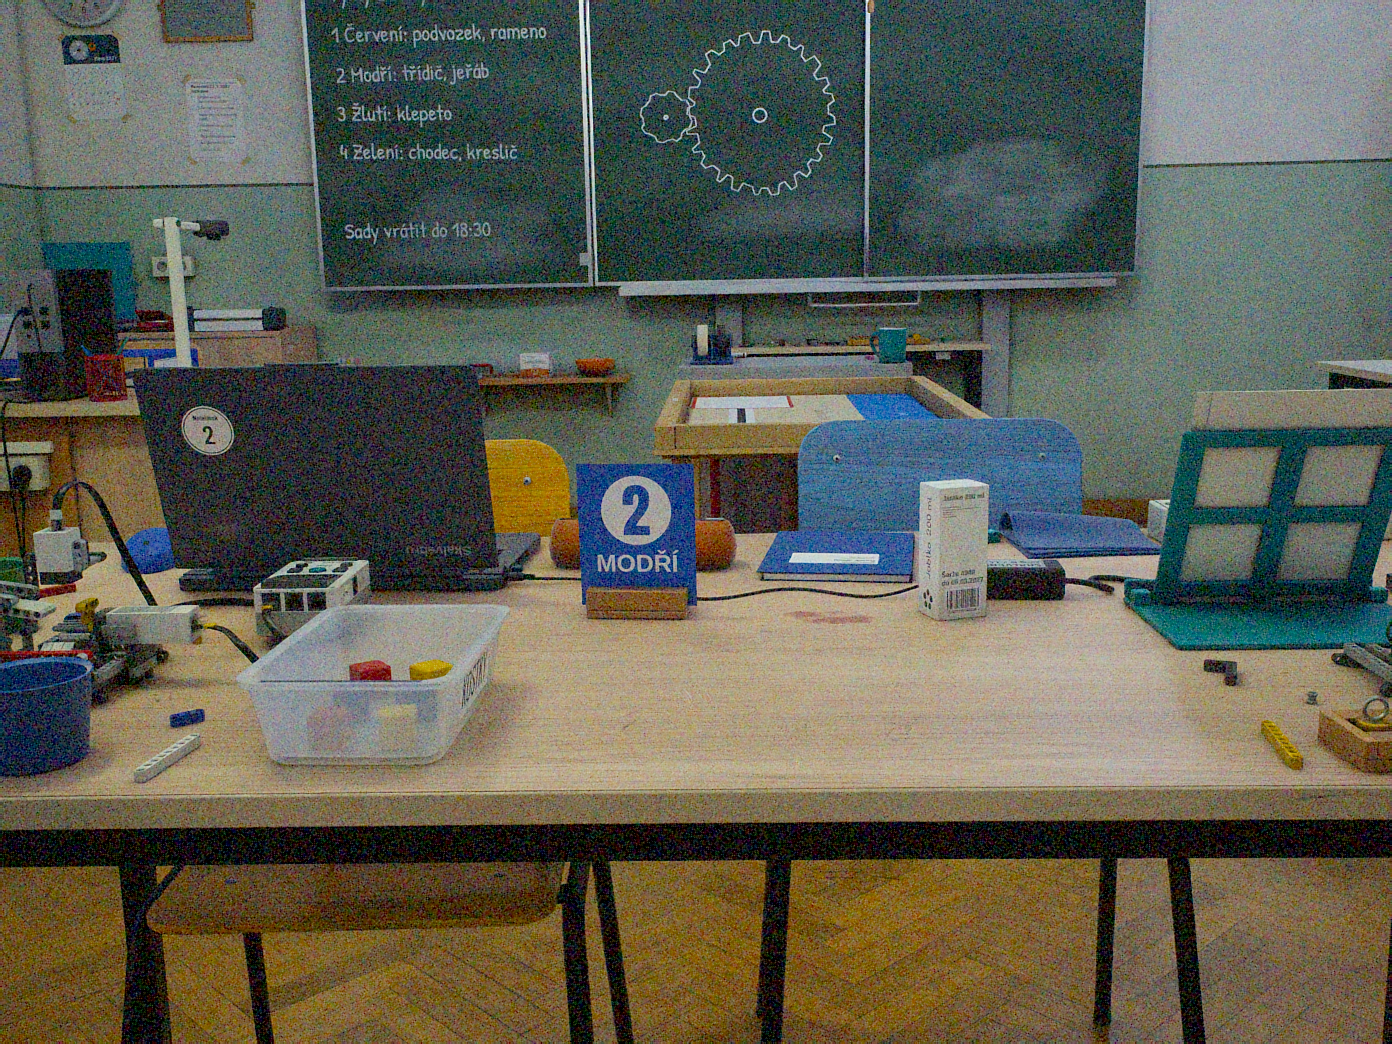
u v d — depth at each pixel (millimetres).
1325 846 869
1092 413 5316
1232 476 1167
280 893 1322
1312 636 1122
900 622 1211
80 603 1064
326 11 4926
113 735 956
